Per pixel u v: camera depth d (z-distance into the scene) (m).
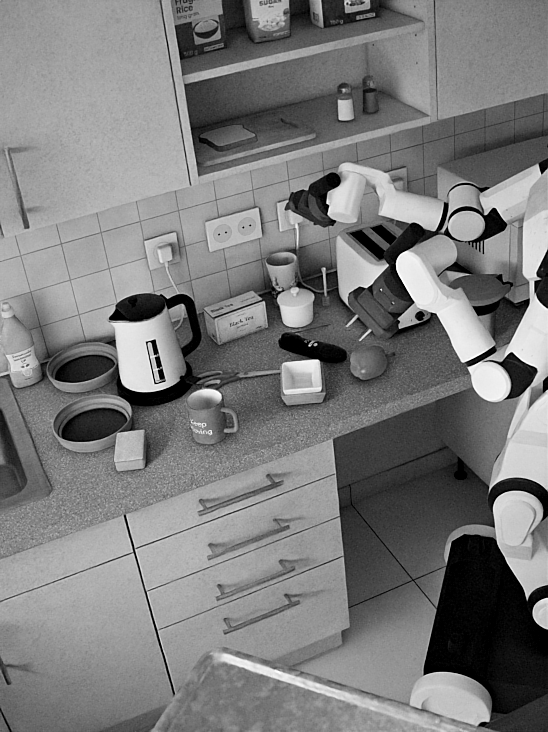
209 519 2.108
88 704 2.240
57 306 2.345
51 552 1.973
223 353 2.348
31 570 1.974
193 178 1.983
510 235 2.290
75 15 1.724
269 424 2.089
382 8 2.168
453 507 3.050
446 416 3.016
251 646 2.375
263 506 2.156
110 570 2.063
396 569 2.855
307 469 2.156
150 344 2.130
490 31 2.101
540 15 2.133
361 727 1.364
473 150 2.632
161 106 1.879
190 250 2.423
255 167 2.030
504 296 2.407
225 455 2.016
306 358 2.290
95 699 2.241
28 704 2.160
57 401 2.252
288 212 2.464
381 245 2.322
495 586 2.514
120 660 2.211
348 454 3.015
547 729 1.471
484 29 2.092
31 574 1.979
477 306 2.170
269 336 2.390
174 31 1.815
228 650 1.489
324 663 2.593
